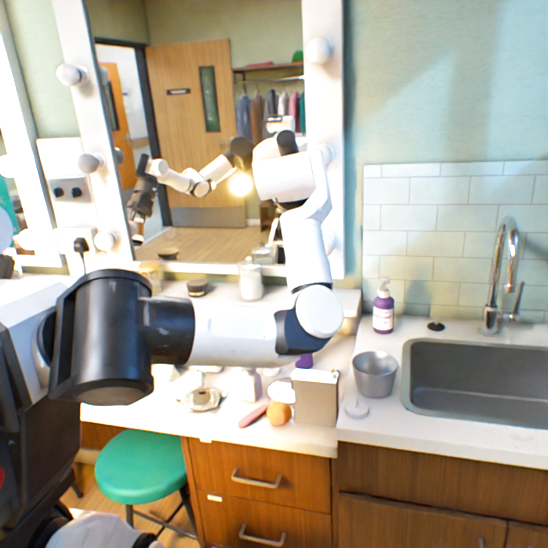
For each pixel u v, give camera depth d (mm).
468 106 1143
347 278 1411
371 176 1264
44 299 601
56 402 620
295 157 768
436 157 1208
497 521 951
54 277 1696
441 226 1265
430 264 1314
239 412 1147
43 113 1477
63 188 1523
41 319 576
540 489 903
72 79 1276
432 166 1211
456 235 1263
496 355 1204
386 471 991
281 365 658
